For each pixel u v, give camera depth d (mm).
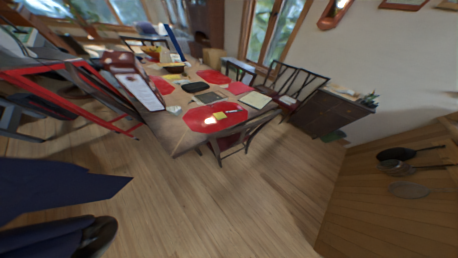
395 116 1124
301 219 920
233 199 939
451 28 716
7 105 967
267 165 1228
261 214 897
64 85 1588
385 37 899
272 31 1520
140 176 942
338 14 948
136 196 843
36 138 961
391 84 1020
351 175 1144
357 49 1036
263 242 782
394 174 813
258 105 771
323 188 1148
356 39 1006
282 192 1049
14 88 1349
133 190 865
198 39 2277
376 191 833
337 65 1198
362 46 1006
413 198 633
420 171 743
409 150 875
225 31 1941
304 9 1111
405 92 992
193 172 1039
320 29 1126
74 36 2775
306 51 1313
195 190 938
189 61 1235
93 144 1065
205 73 1061
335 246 719
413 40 826
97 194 589
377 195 804
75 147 1018
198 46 2226
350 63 1122
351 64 1121
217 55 1961
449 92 849
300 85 1598
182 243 714
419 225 549
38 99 980
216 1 1562
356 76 1147
